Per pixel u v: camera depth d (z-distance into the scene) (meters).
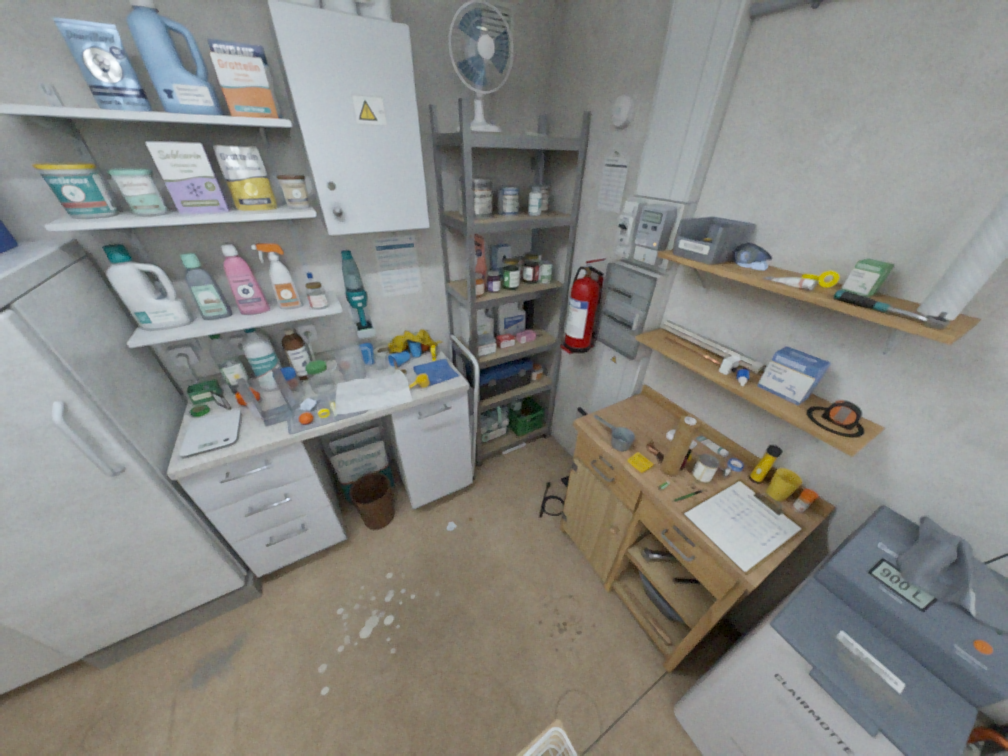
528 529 1.973
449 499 2.124
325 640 1.504
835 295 0.823
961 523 0.871
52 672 1.386
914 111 0.761
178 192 1.104
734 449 1.333
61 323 0.939
